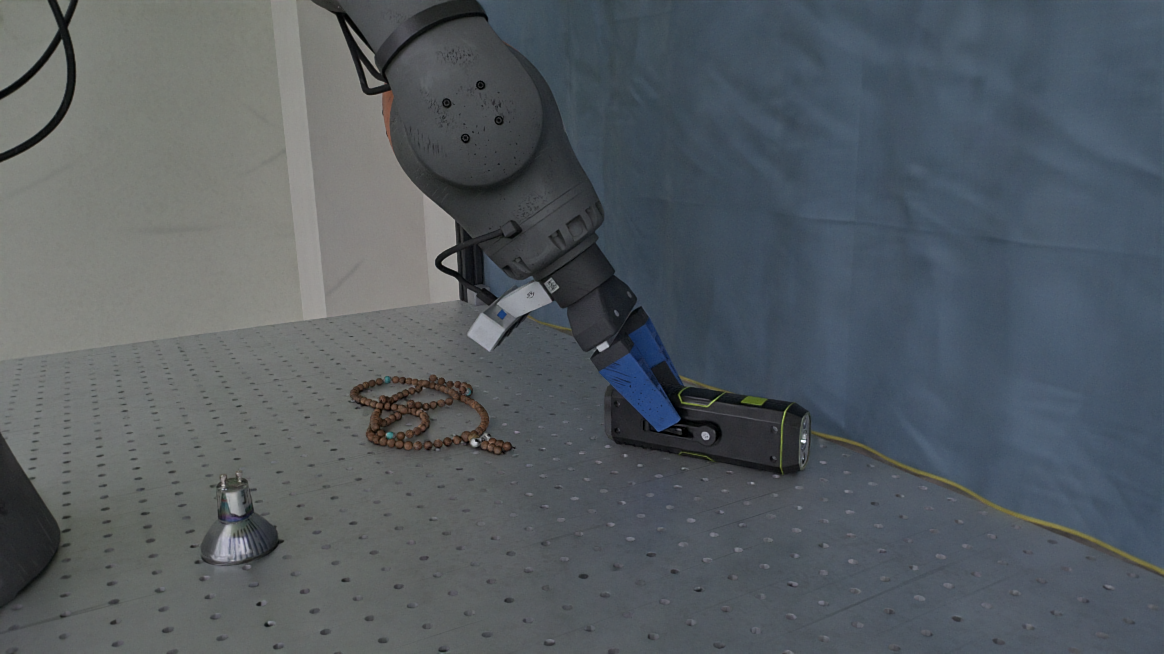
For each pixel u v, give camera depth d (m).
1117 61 0.506
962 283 0.618
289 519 0.624
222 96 1.596
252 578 0.543
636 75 0.931
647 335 0.737
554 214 0.653
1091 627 0.469
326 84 1.499
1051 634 0.464
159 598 0.523
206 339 1.162
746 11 0.773
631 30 0.925
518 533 0.593
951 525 0.588
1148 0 0.488
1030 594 0.502
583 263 0.682
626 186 0.974
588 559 0.556
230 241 1.651
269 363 1.036
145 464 0.733
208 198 1.617
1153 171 0.498
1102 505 0.552
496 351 1.062
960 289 0.620
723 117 0.819
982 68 0.581
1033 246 0.560
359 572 0.547
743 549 0.563
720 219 0.845
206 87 1.580
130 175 1.545
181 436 0.798
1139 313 0.515
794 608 0.495
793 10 0.718
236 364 1.035
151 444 0.779
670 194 0.908
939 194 0.620
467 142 0.601
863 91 0.673
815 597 0.505
